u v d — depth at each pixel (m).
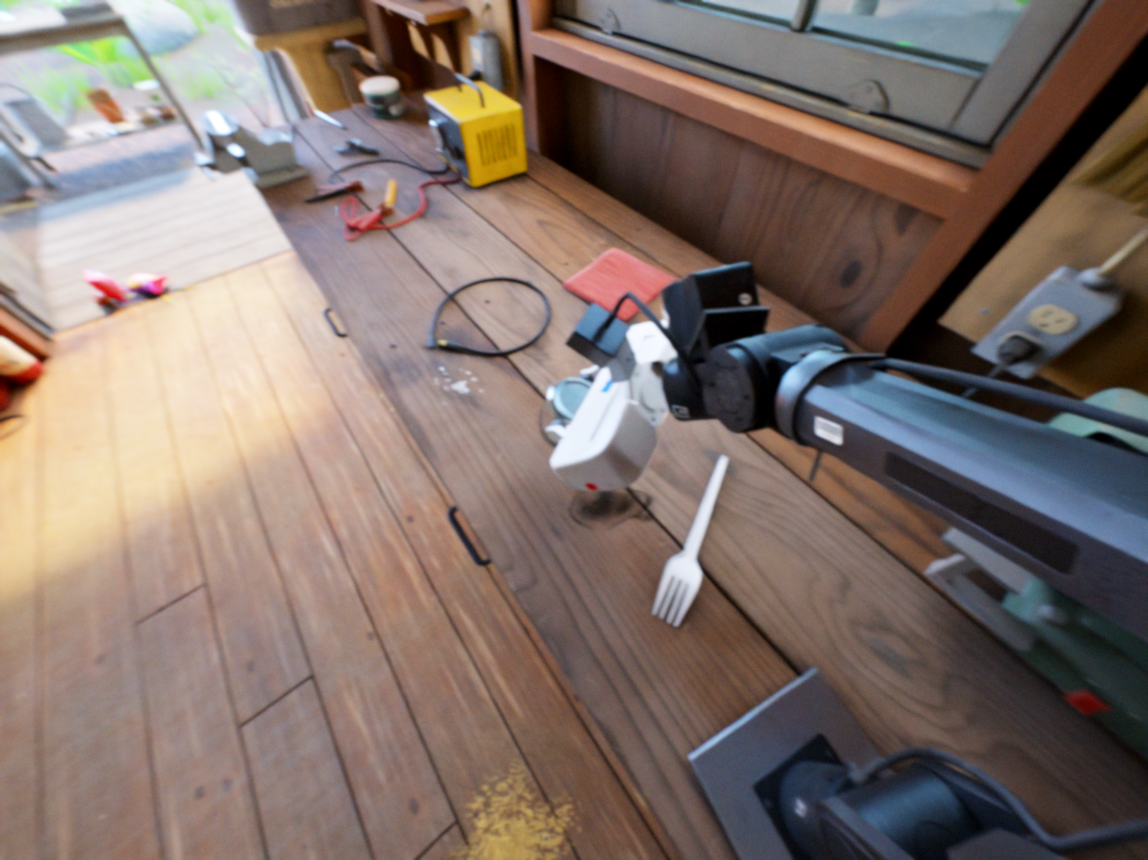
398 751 1.085
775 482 0.544
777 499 0.530
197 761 1.079
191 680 1.185
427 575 1.364
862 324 0.761
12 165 2.856
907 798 0.255
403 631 1.250
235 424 1.711
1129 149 0.373
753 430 0.271
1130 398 0.343
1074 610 0.405
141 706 1.151
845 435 0.200
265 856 0.976
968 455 0.153
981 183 0.483
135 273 2.338
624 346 0.375
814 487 0.540
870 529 0.506
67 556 1.400
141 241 2.529
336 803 1.028
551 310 0.751
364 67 1.534
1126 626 0.118
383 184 1.042
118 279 2.307
